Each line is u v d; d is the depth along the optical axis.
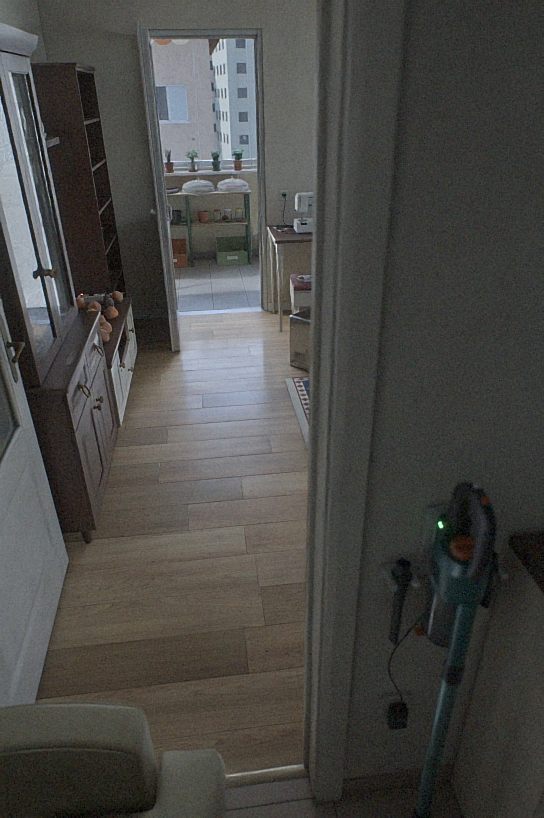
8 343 1.864
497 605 1.262
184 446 3.201
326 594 1.191
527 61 0.755
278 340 4.537
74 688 1.907
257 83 4.315
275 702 1.852
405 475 1.073
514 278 0.905
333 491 1.057
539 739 1.127
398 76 0.732
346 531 1.105
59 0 3.871
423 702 1.441
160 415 3.513
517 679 1.197
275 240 4.290
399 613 1.180
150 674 1.948
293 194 4.678
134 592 2.270
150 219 4.634
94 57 4.053
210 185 6.318
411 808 1.573
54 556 2.218
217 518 2.656
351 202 0.804
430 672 1.384
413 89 0.754
